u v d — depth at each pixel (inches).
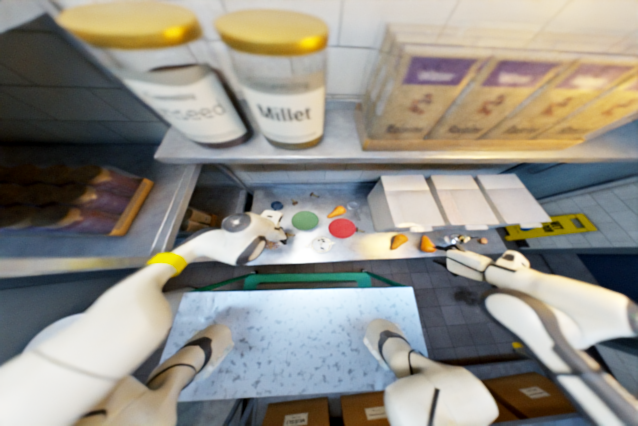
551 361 9.12
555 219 57.96
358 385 23.79
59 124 18.04
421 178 28.44
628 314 9.58
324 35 7.57
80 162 19.64
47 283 33.85
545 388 40.81
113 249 15.29
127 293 9.32
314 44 7.46
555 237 59.20
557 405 36.53
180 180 19.23
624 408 7.19
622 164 33.58
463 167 31.76
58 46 11.58
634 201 44.26
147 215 17.01
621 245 46.44
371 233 33.41
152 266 11.62
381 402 39.39
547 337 9.61
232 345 24.84
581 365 8.40
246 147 14.10
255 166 28.21
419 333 27.11
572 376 8.35
